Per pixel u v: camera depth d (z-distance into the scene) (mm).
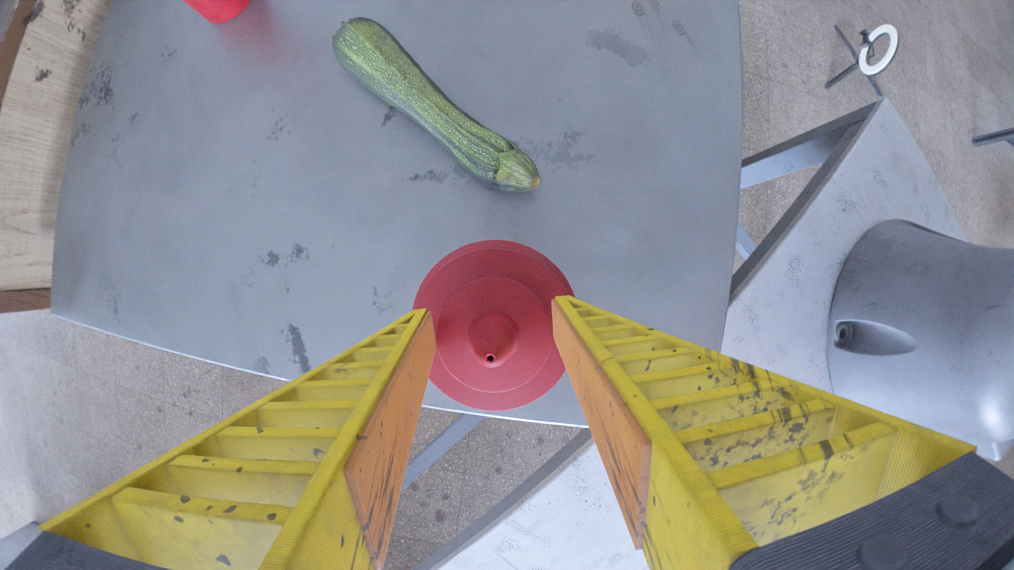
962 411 238
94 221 306
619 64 299
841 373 377
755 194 1193
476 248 152
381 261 307
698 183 303
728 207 304
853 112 446
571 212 305
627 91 300
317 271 307
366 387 73
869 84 1169
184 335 310
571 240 305
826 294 392
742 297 392
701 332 308
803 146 549
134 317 310
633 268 306
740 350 395
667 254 306
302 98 301
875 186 386
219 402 1228
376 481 56
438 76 301
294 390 72
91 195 305
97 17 319
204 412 1230
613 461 63
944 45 1150
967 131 1169
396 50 269
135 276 308
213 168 304
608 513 402
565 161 303
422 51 300
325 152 303
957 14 1138
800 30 1164
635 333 90
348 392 73
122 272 308
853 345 372
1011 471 1241
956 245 283
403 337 98
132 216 306
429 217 305
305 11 298
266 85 301
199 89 301
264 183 304
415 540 1244
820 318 393
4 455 1258
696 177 303
